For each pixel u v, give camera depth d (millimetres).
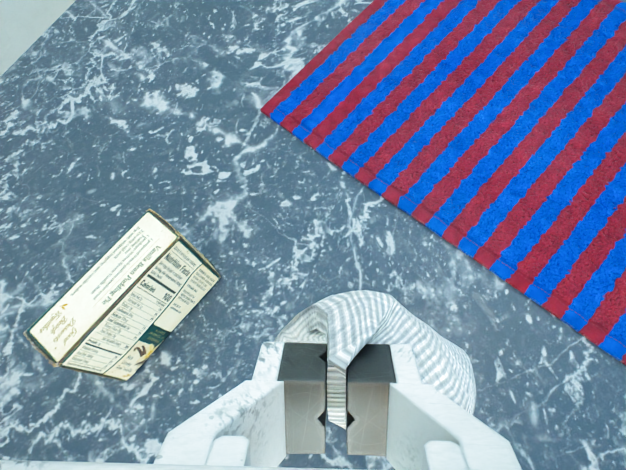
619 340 340
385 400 98
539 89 429
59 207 453
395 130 432
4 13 679
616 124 406
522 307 361
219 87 485
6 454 369
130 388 377
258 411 91
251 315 387
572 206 383
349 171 422
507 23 463
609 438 321
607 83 423
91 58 525
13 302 420
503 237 380
